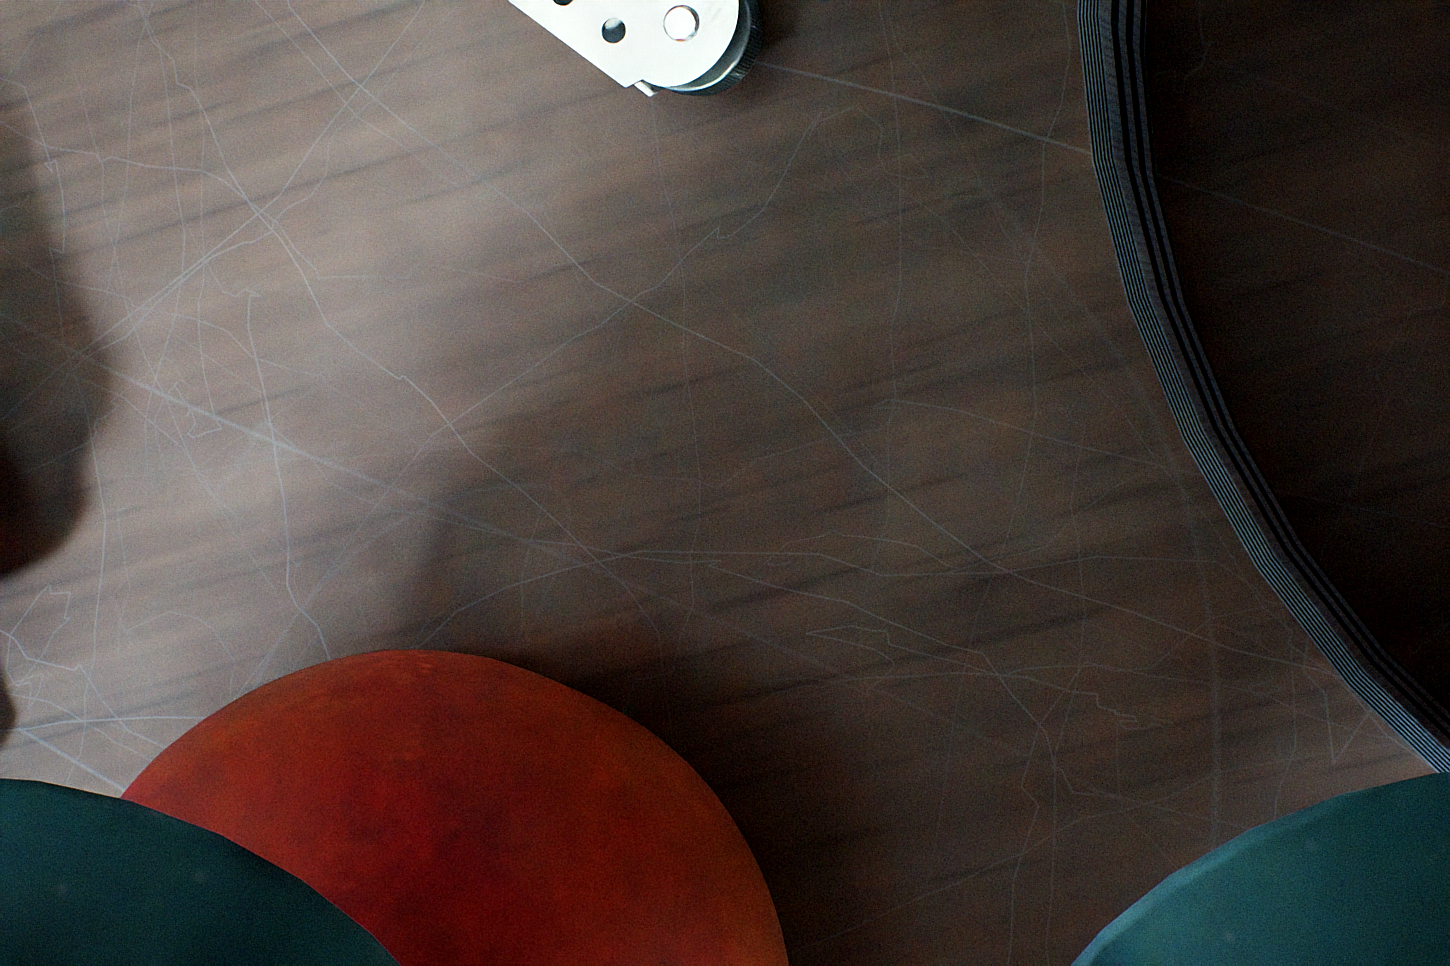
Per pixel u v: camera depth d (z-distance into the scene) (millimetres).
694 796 246
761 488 270
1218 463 235
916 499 267
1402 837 98
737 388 271
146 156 284
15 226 287
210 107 282
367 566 279
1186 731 261
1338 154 258
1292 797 259
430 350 277
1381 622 257
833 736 269
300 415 280
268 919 101
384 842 230
